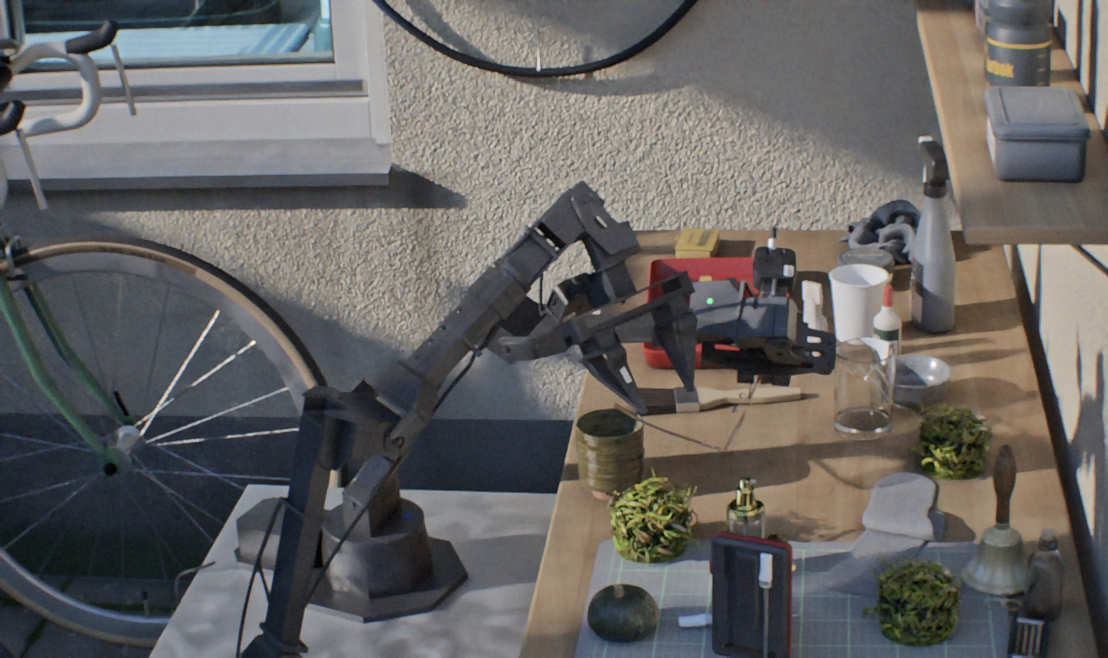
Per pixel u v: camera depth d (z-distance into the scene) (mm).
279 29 4122
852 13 3271
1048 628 2072
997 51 2243
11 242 2854
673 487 2297
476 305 2025
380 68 3468
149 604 3766
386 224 3507
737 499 2166
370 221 3508
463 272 3526
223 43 4044
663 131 3387
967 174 2095
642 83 3358
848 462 2475
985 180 2076
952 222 3391
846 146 3361
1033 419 2556
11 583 3084
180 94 3574
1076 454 2447
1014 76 2241
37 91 3600
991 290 2951
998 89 2161
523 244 2032
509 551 2569
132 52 4023
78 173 3507
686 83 3350
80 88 3589
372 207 3497
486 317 2016
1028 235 1952
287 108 3552
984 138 2202
